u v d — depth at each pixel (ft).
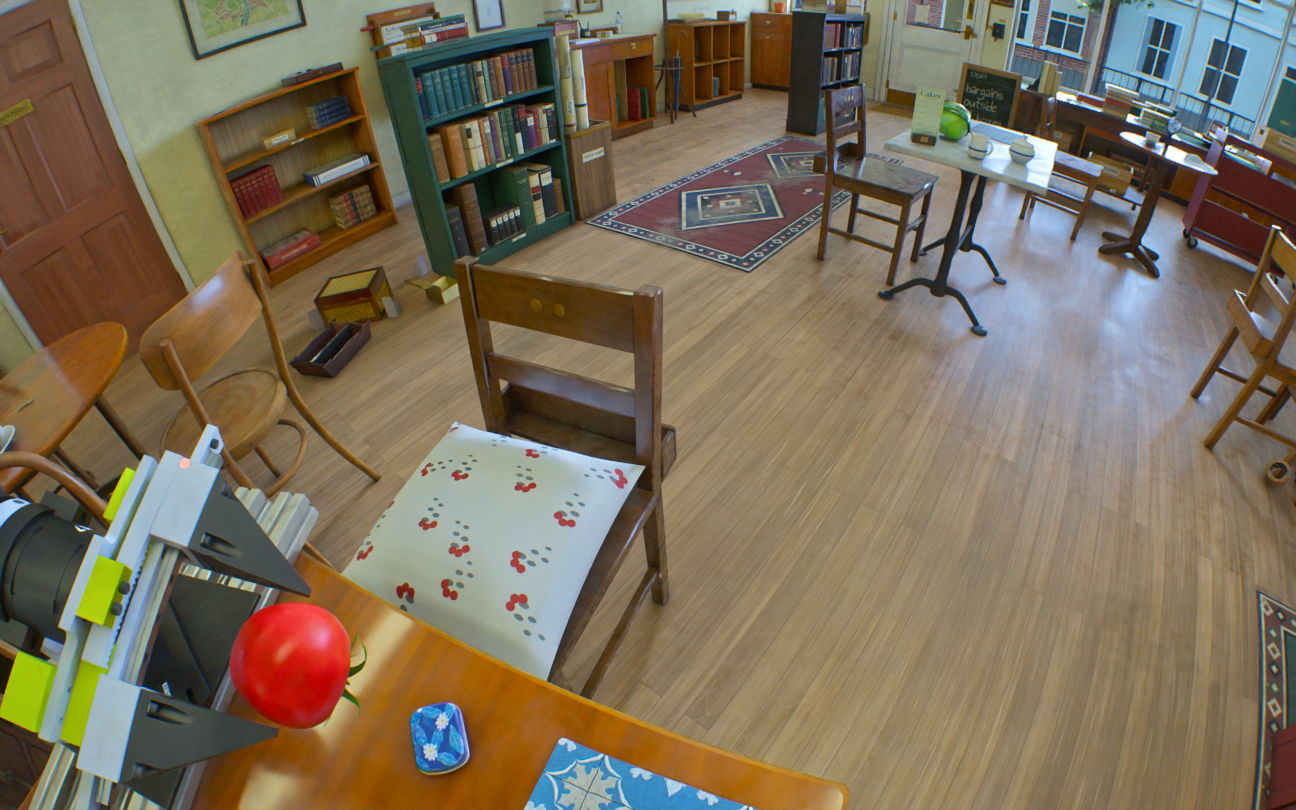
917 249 8.102
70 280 6.021
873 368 6.219
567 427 3.548
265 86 7.623
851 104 7.046
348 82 8.456
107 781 0.409
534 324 2.792
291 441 5.605
